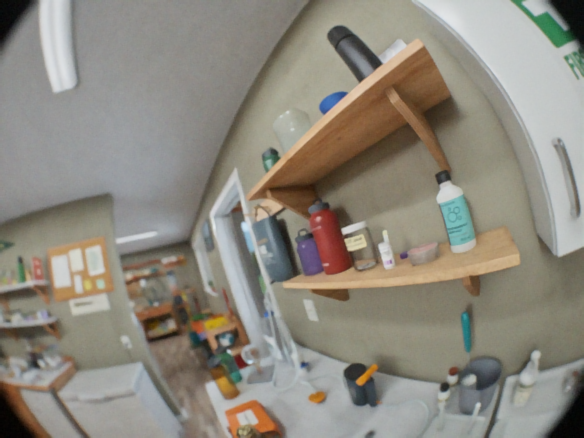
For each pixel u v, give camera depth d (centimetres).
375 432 27.4
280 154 86.3
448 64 25.8
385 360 55.1
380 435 26.2
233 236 213.5
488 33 8.7
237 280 201.3
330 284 46.5
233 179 135.4
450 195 27.1
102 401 43.8
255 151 104.8
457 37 14.3
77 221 109.8
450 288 36.9
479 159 27.7
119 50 39.2
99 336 94.4
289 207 63.9
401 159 44.1
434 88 25.8
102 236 123.6
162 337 379.8
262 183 56.8
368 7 33.6
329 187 66.7
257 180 108.2
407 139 41.3
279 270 84.7
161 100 81.0
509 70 9.3
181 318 431.7
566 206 6.8
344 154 51.7
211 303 408.5
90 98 50.1
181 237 450.4
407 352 47.6
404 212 46.2
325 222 54.2
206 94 92.4
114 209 171.0
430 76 22.2
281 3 49.0
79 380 48.0
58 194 89.1
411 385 41.0
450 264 24.6
